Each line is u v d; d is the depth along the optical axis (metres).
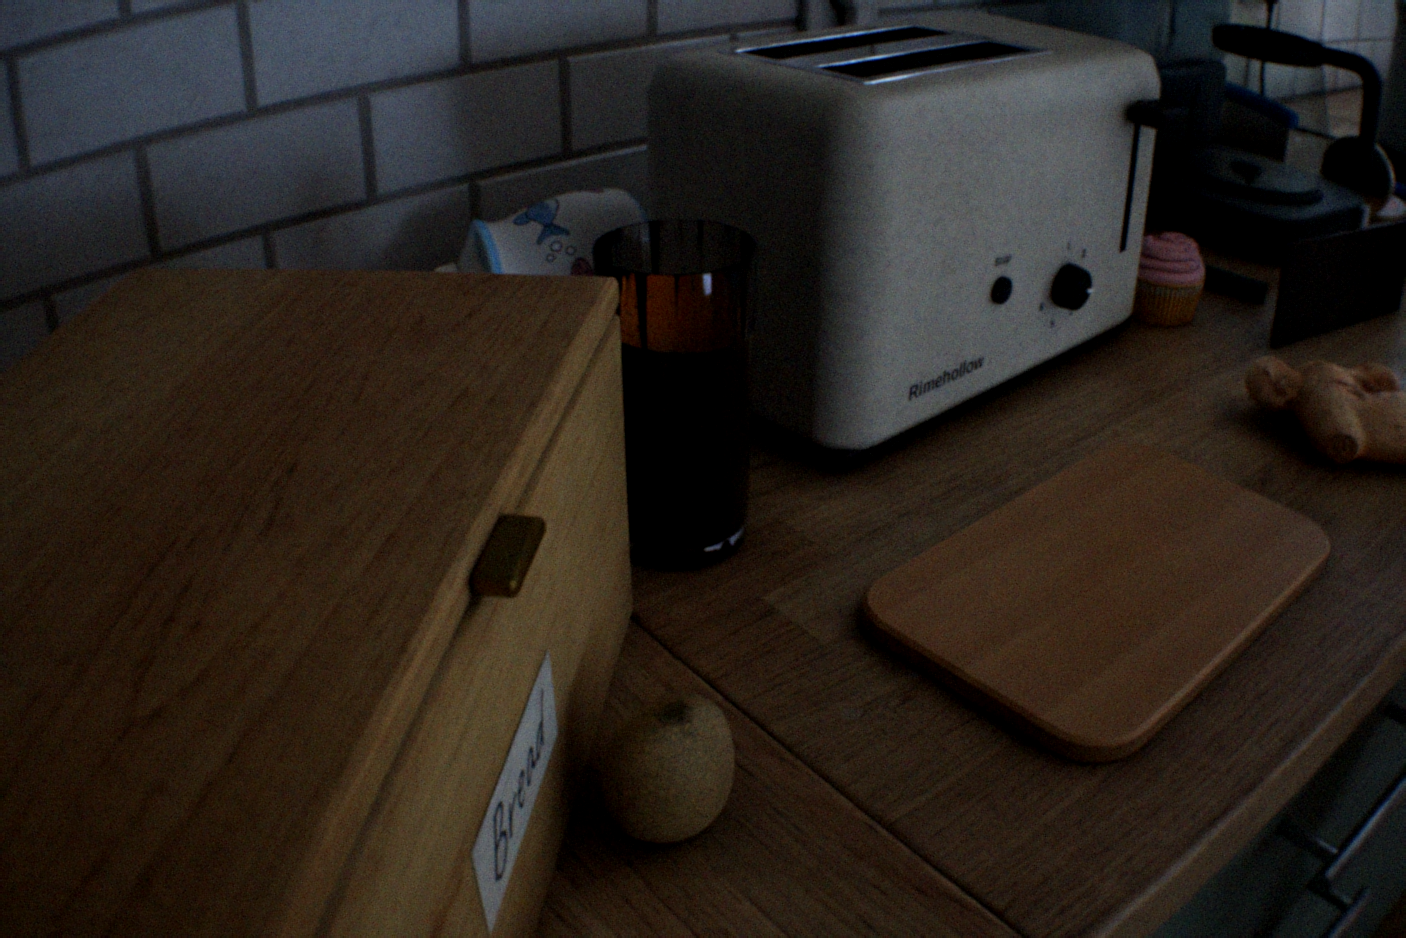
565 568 0.382
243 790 0.211
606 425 0.433
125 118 0.630
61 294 0.646
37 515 0.293
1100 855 0.385
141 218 0.662
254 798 0.209
